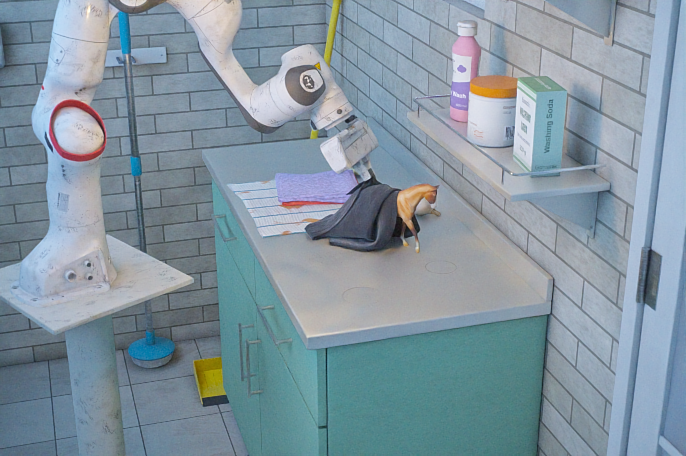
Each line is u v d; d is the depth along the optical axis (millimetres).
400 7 2740
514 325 2100
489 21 2225
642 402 1824
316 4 3405
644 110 1698
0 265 3421
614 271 1848
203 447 3118
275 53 3426
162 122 3401
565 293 2036
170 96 3377
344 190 2577
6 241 3397
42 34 3191
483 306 2068
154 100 3367
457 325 2045
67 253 2182
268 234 2396
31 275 2175
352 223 2322
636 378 1834
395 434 2114
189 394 3389
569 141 1950
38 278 2164
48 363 3576
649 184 1701
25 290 2198
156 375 3498
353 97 3237
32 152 3315
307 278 2188
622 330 1837
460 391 2122
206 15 2092
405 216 2279
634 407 1852
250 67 3419
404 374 2066
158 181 3471
